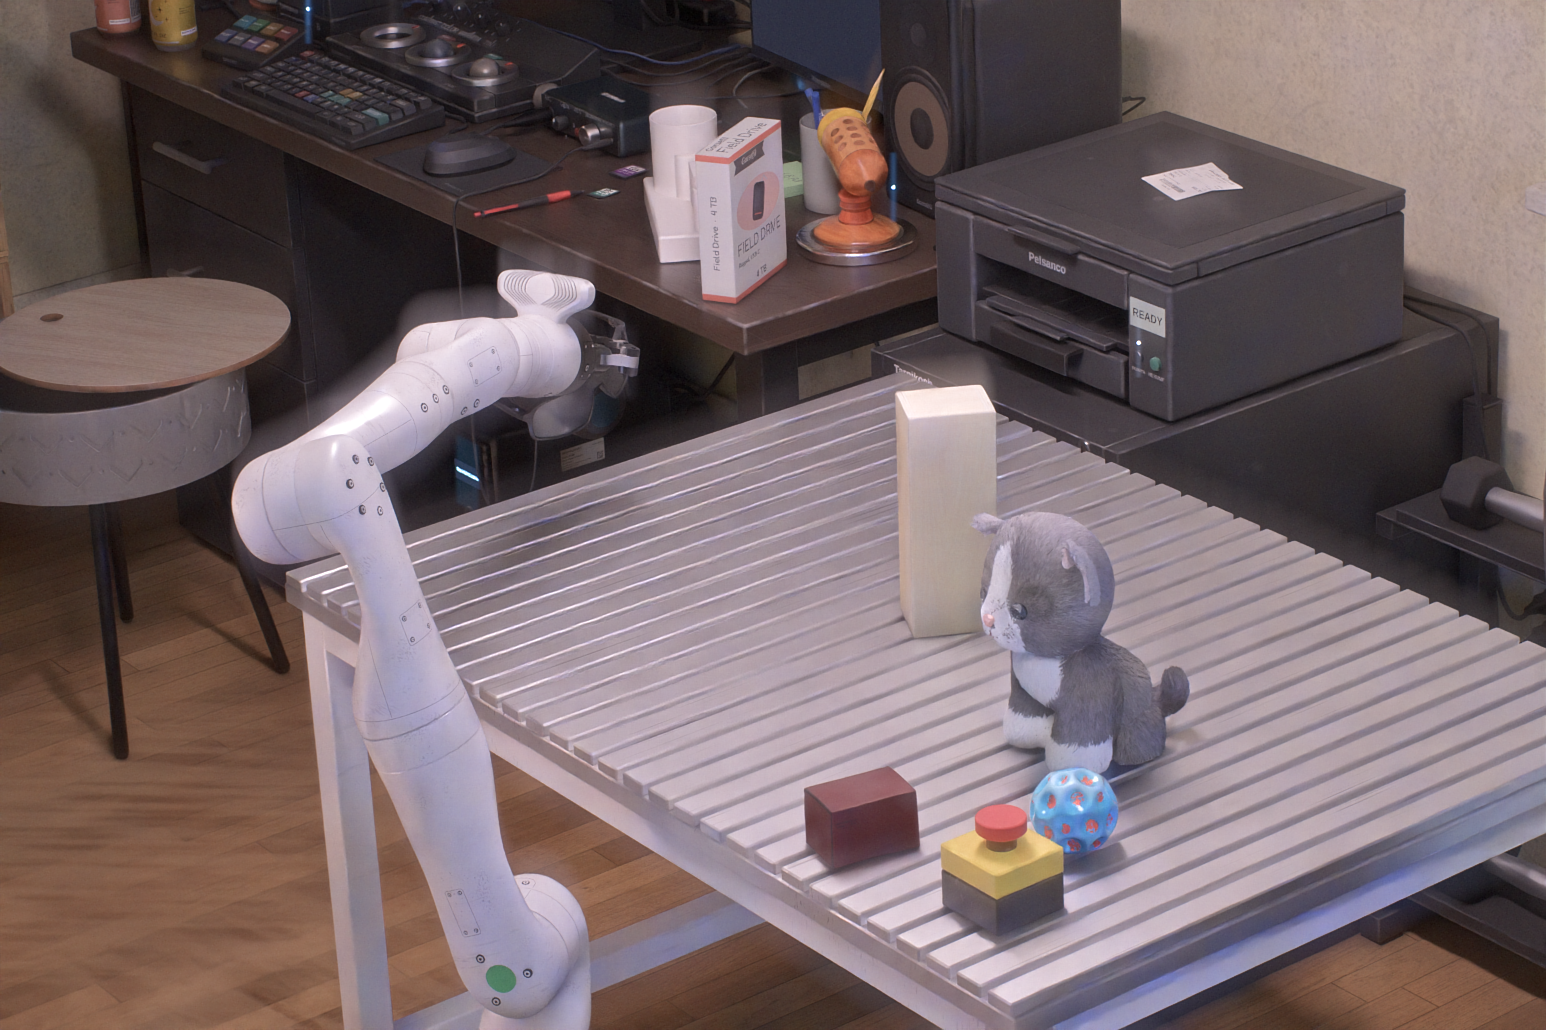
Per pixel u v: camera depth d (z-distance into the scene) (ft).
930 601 11.598
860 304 14.169
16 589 18.015
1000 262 14.083
